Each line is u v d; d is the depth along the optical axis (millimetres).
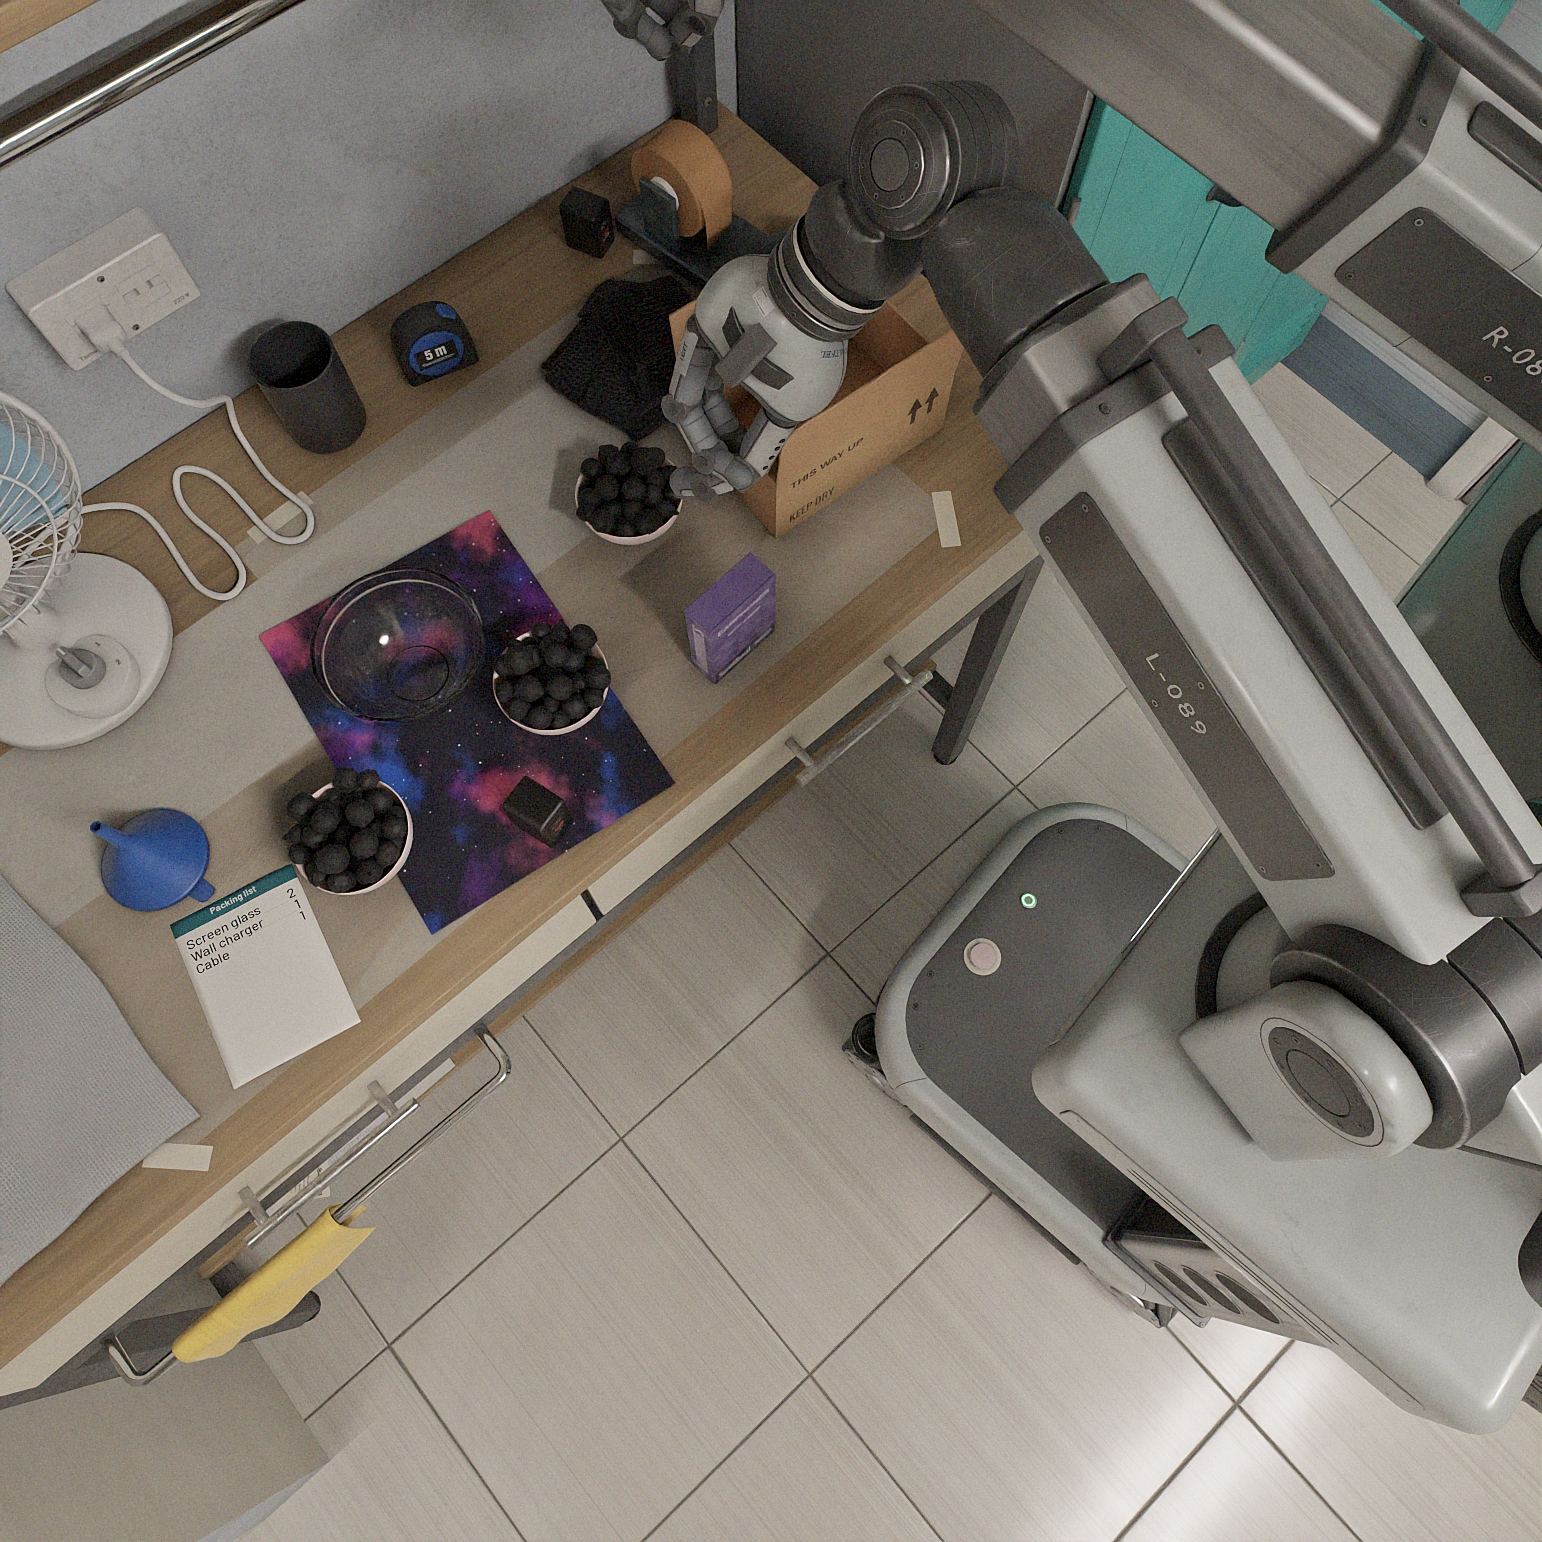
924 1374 1567
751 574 945
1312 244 569
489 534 1069
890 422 1034
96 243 915
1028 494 534
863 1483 1523
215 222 985
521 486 1090
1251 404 494
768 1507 1513
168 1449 1243
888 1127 1677
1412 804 478
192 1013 921
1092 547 512
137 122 882
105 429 1058
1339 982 493
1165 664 513
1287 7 517
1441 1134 489
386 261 1136
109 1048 907
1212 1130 622
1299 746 477
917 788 1856
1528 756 696
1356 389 2051
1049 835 1554
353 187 1051
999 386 523
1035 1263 1615
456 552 1062
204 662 1027
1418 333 585
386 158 1053
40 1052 906
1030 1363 1572
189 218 966
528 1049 1714
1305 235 566
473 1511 1511
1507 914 460
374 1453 1534
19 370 961
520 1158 1662
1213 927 660
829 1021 1729
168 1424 1276
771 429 659
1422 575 769
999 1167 1416
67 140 858
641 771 989
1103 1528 1506
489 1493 1519
